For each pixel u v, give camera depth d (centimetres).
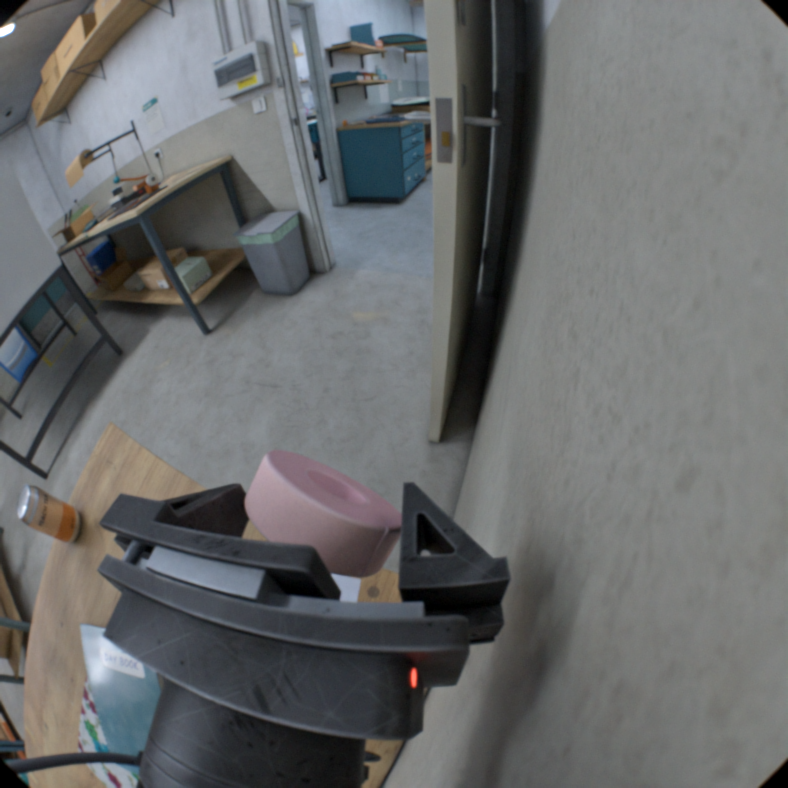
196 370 149.2
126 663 16.7
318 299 172.7
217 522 10.2
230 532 10.9
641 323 6.8
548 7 12.7
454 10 17.2
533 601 9.3
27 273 77.3
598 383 9.7
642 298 6.8
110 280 182.8
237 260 173.5
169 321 181.5
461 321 95.1
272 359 147.8
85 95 67.2
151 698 14.6
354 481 16.1
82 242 122.1
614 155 8.0
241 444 121.1
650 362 6.2
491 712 7.0
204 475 113.1
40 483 107.8
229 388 139.4
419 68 289.2
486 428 62.4
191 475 113.2
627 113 5.9
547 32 16.7
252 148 123.4
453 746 7.7
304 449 118.2
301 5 90.0
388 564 91.6
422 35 236.4
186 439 123.9
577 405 11.6
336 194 253.9
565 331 15.6
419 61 278.3
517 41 54.6
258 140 118.8
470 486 64.1
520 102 77.5
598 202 10.7
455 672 5.6
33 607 57.3
